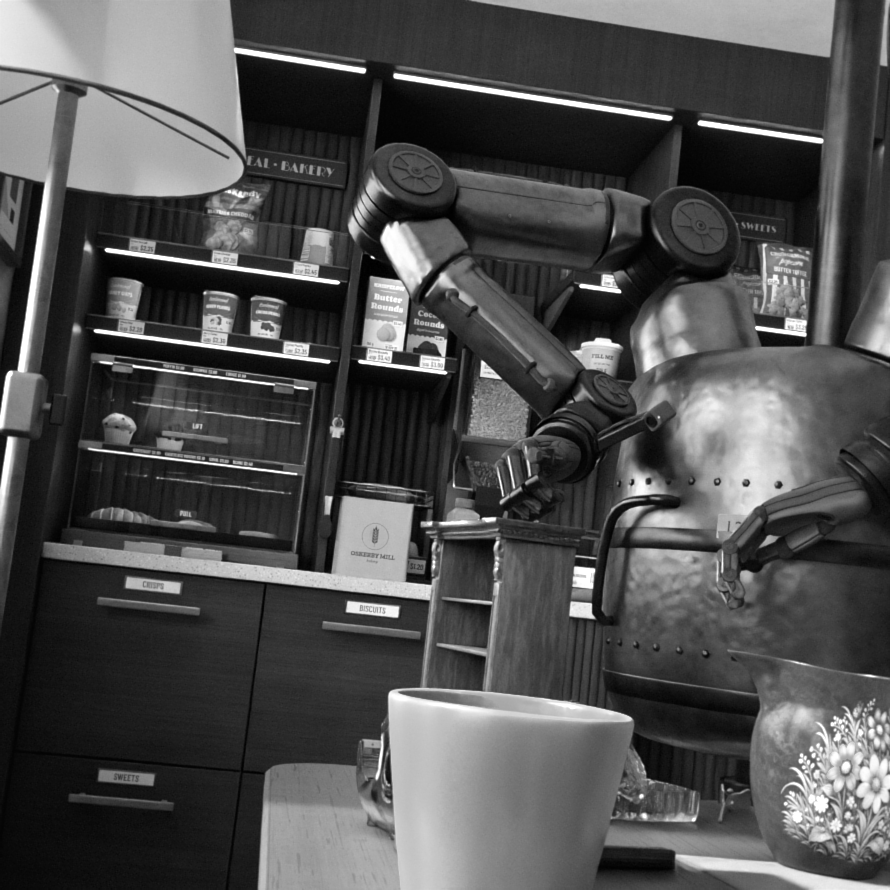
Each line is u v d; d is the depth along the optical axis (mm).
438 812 568
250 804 2833
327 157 3492
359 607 2899
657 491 1289
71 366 2895
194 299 3411
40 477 2814
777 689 857
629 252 1489
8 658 2770
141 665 2834
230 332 3078
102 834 2791
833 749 826
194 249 3028
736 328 1431
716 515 1235
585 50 3061
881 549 1190
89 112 1697
